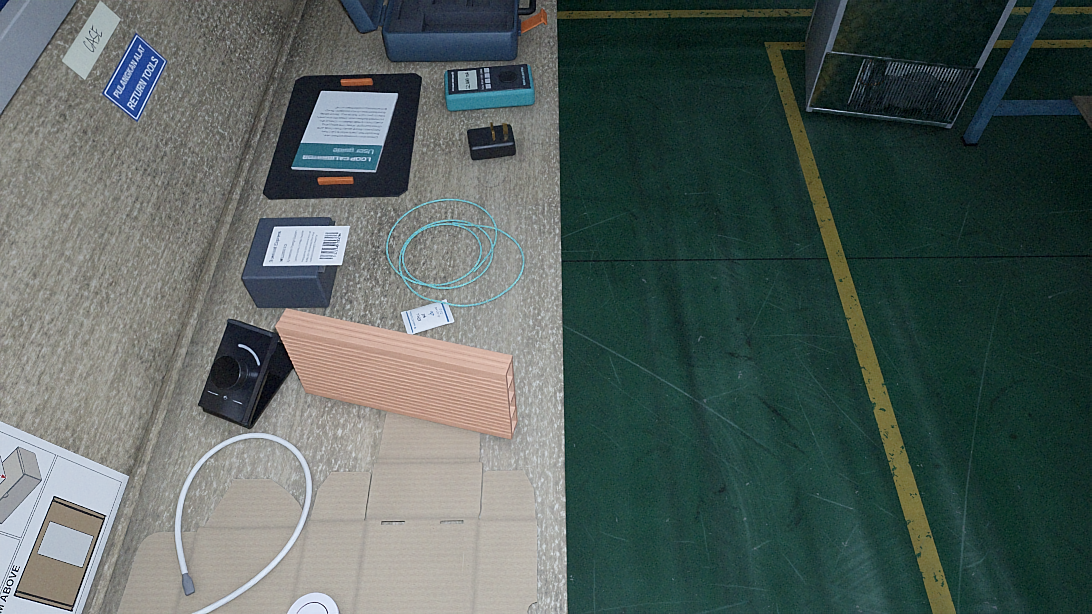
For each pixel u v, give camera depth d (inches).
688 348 80.82
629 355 80.35
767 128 102.07
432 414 39.76
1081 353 79.99
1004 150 99.08
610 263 88.03
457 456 39.18
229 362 39.04
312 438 39.99
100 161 41.61
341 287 46.10
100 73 43.35
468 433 39.96
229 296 45.76
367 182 51.41
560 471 38.75
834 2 94.00
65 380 36.24
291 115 55.73
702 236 90.43
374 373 38.15
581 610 64.76
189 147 47.75
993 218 91.80
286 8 61.61
